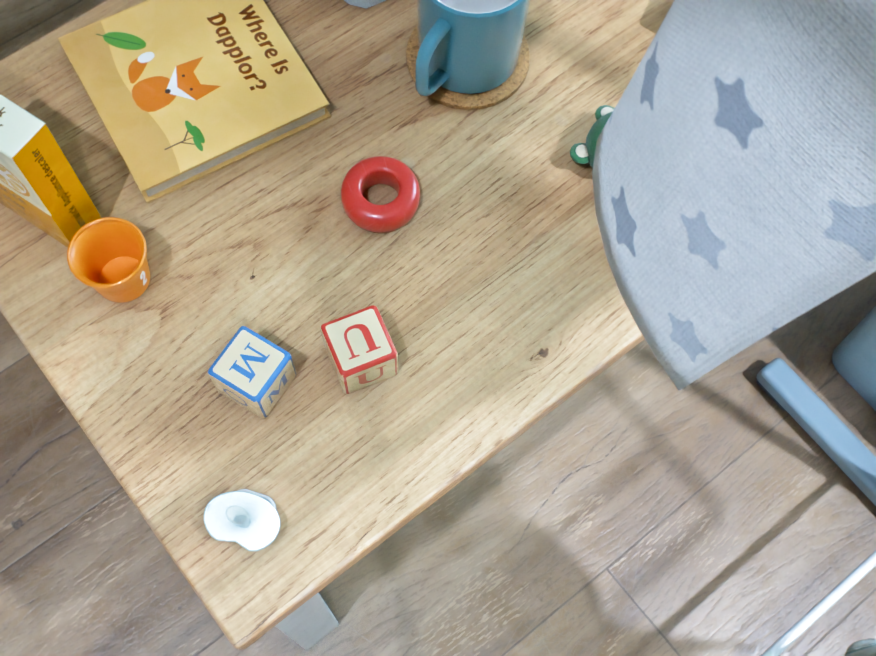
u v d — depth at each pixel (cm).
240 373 64.5
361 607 104.1
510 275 72.0
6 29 128.5
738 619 104.9
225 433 67.2
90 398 67.7
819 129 12.2
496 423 68.0
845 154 12.2
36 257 71.3
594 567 106.4
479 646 103.1
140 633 102.5
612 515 108.4
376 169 72.3
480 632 103.6
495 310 71.0
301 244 72.4
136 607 103.4
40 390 111.4
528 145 75.9
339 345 65.4
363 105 76.7
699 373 17.7
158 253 71.8
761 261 14.5
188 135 73.2
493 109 77.0
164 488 65.7
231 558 64.2
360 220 71.4
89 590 103.9
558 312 71.1
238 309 70.4
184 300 70.5
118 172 74.0
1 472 108.0
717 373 114.7
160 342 69.3
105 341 69.2
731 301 15.6
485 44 70.8
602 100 77.6
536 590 105.3
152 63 75.4
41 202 64.5
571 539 107.3
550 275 72.1
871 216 12.6
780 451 111.6
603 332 70.6
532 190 74.5
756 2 12.1
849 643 104.4
